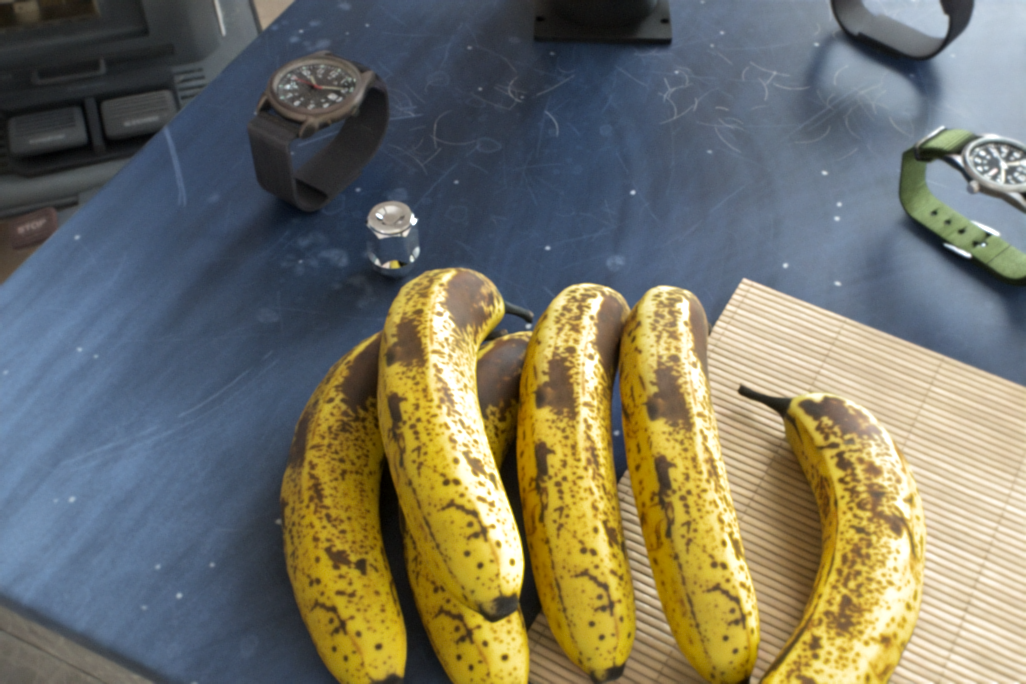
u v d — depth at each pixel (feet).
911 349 1.941
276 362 1.924
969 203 2.166
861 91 2.349
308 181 2.142
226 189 2.159
